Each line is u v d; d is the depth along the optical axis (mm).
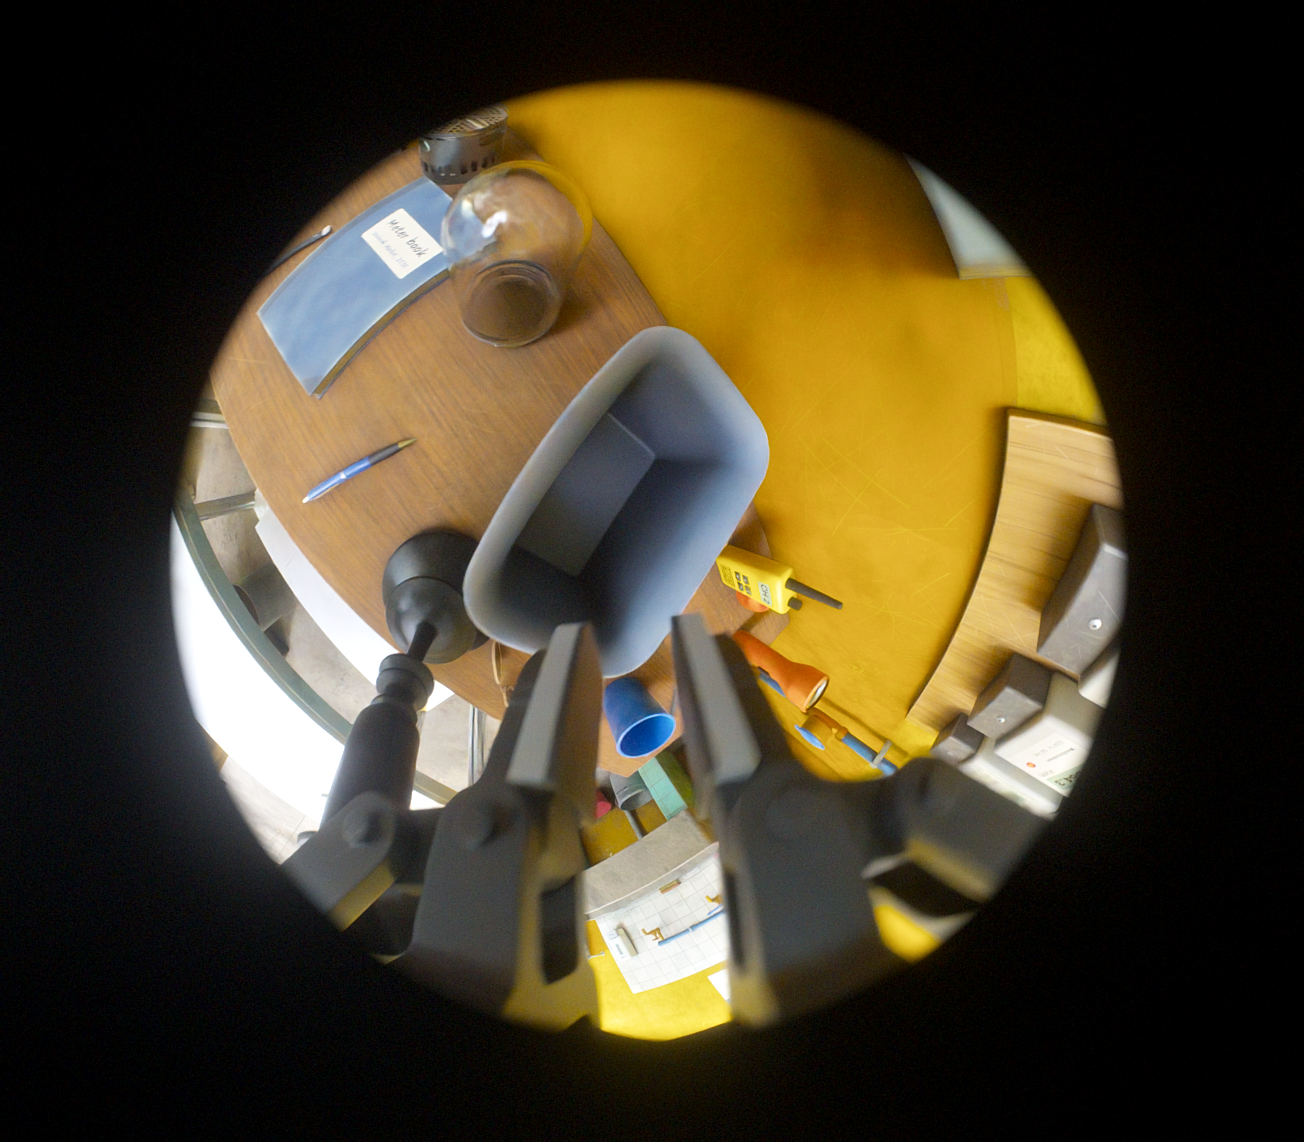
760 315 171
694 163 74
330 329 88
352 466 150
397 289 108
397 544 197
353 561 176
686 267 174
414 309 135
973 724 145
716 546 189
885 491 195
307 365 88
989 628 133
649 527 233
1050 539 60
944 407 105
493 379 198
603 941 793
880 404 149
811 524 314
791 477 291
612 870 973
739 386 254
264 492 101
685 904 926
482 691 276
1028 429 52
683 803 1196
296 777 154
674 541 206
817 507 286
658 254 177
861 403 162
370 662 596
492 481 227
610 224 167
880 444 171
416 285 116
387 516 186
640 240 171
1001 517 95
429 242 100
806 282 120
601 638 196
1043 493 57
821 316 134
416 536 195
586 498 271
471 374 187
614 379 130
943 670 208
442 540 204
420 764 973
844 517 260
